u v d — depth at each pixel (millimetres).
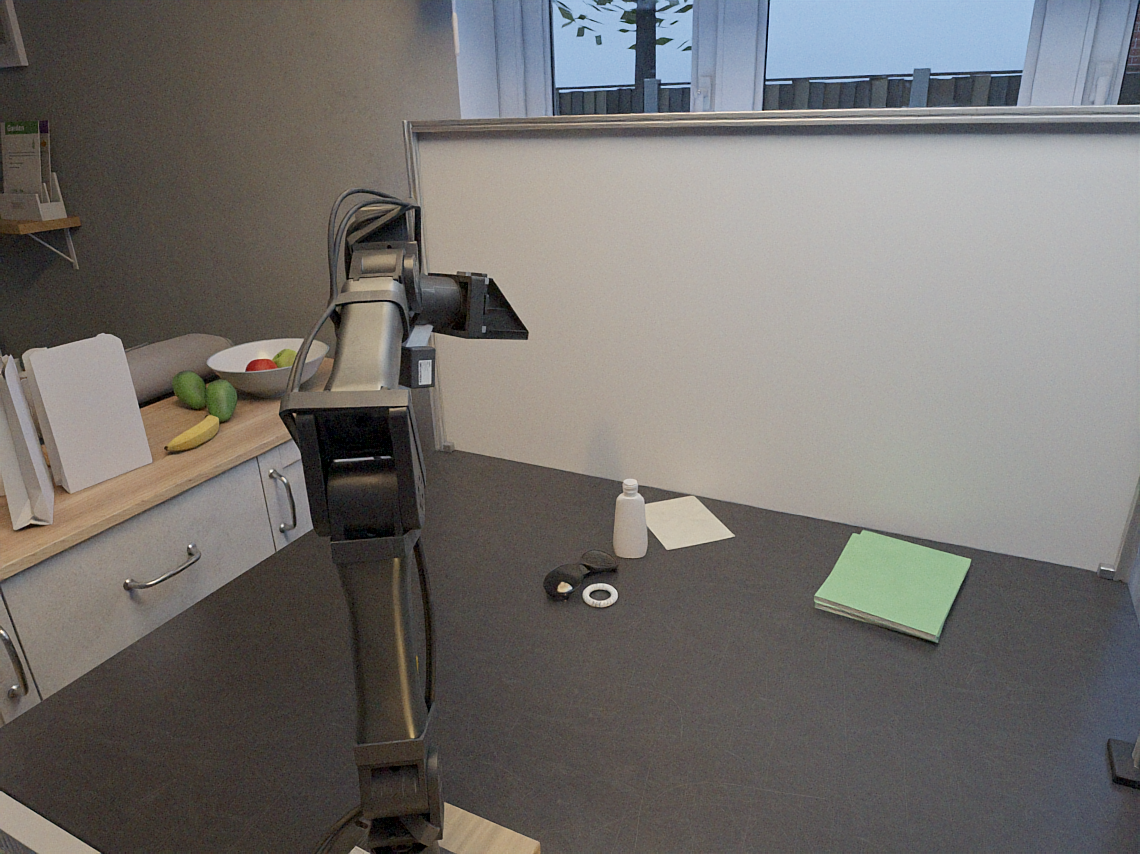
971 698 949
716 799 821
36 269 2749
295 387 610
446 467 1617
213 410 1608
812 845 766
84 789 852
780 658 1030
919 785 829
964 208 1102
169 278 2437
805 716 930
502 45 1849
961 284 1139
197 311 2432
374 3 1772
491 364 1576
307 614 1149
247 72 2008
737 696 965
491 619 1127
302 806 826
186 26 2045
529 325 1502
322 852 684
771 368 1315
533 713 948
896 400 1241
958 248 1124
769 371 1319
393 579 639
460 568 1256
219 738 920
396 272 747
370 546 628
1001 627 1075
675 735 908
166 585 1383
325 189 2029
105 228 2493
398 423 604
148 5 2078
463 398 1640
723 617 1116
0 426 1162
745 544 1301
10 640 1110
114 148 2340
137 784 857
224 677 1022
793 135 1169
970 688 965
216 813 819
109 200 2435
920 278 1161
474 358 1590
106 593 1280
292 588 1214
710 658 1034
